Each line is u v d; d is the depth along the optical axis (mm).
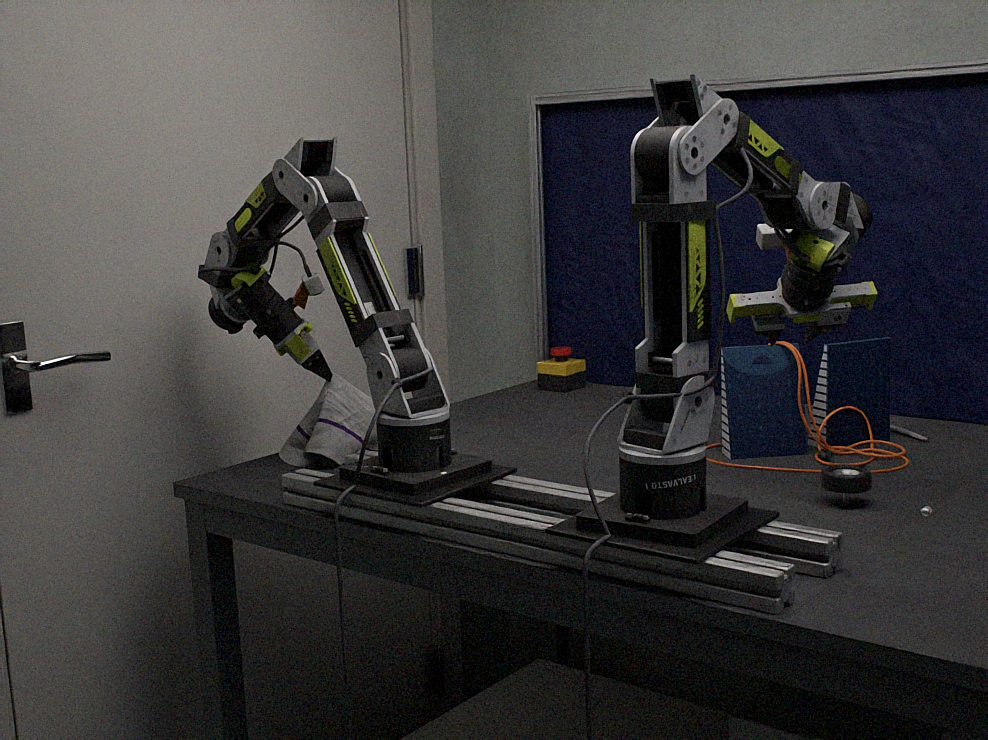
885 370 1769
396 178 2255
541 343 2371
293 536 1583
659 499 1253
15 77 1650
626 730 2138
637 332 2266
